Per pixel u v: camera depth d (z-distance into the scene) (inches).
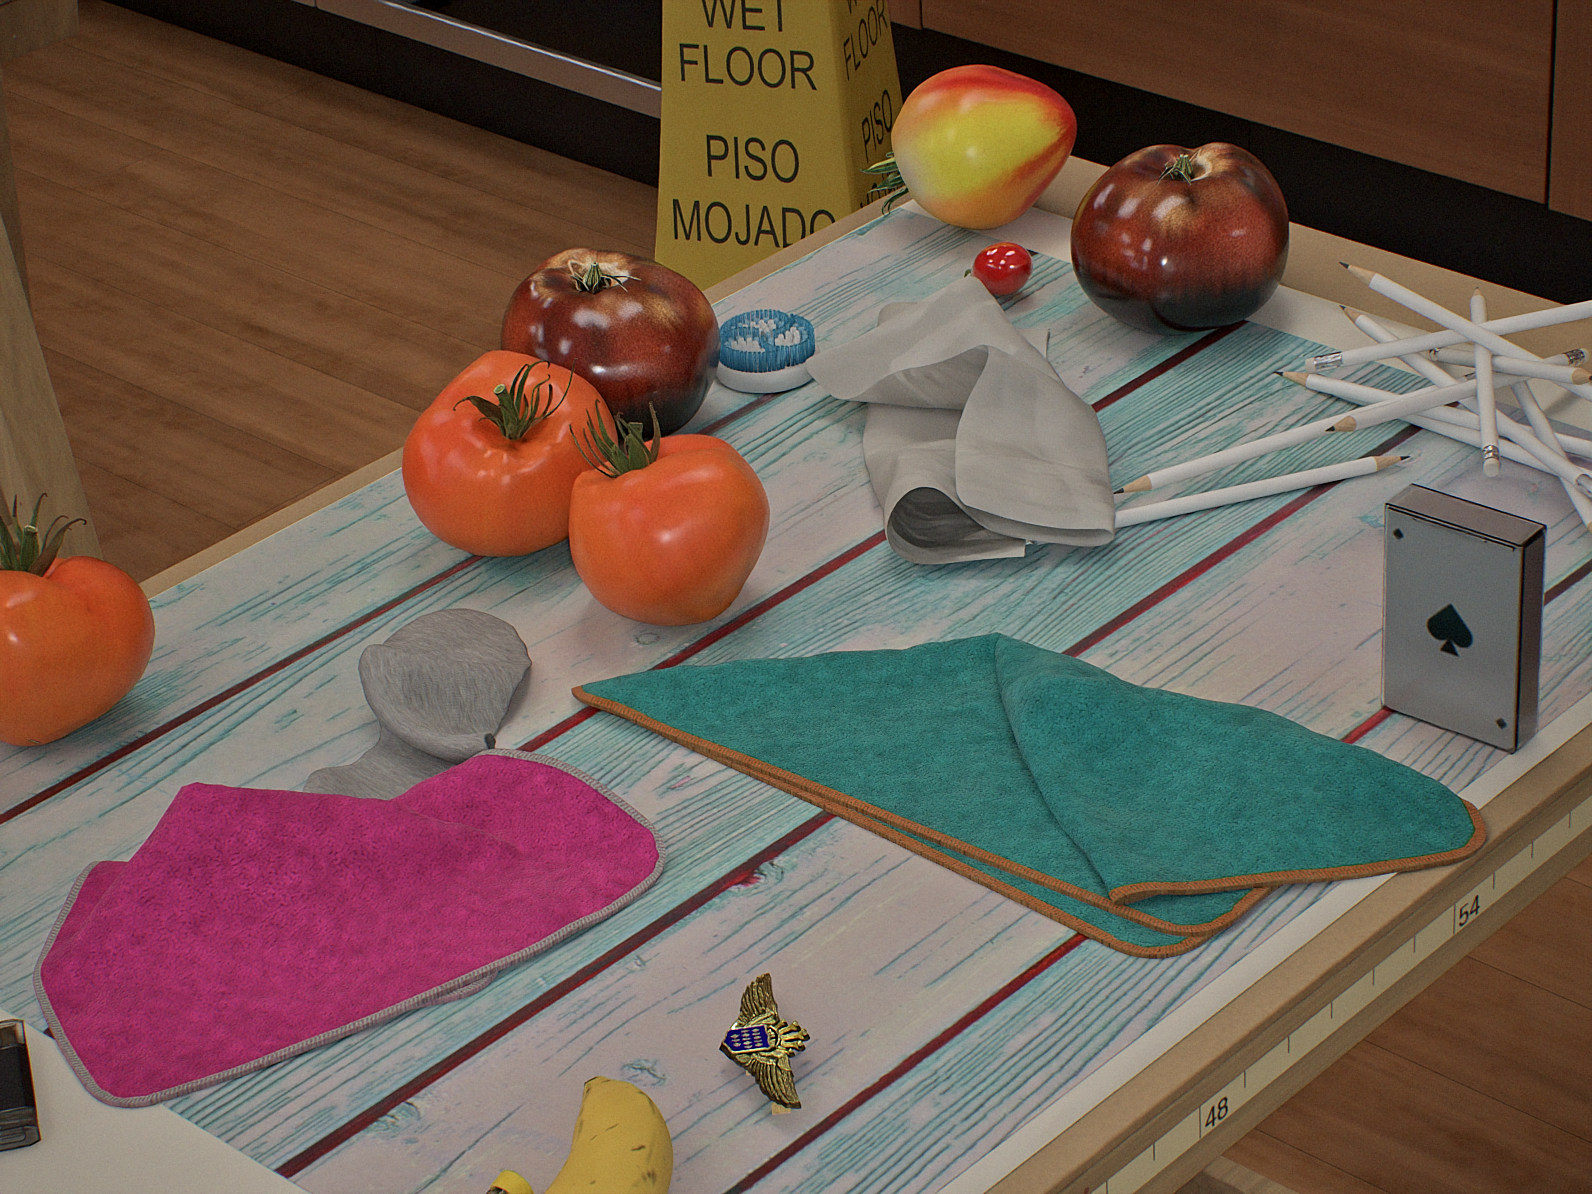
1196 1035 52.97
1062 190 76.82
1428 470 66.09
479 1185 51.02
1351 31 130.25
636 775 59.32
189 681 62.49
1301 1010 53.90
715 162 133.59
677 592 61.34
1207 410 68.42
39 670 59.12
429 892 56.38
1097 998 53.75
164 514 138.52
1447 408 66.77
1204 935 54.73
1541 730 58.98
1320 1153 103.98
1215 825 56.58
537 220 158.21
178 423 144.55
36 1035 54.51
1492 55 126.67
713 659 62.13
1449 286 72.16
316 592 64.73
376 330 150.33
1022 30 140.60
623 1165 49.12
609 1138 49.63
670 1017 53.95
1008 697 59.28
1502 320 66.53
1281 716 58.63
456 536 64.11
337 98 170.41
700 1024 53.77
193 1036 54.01
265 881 55.80
